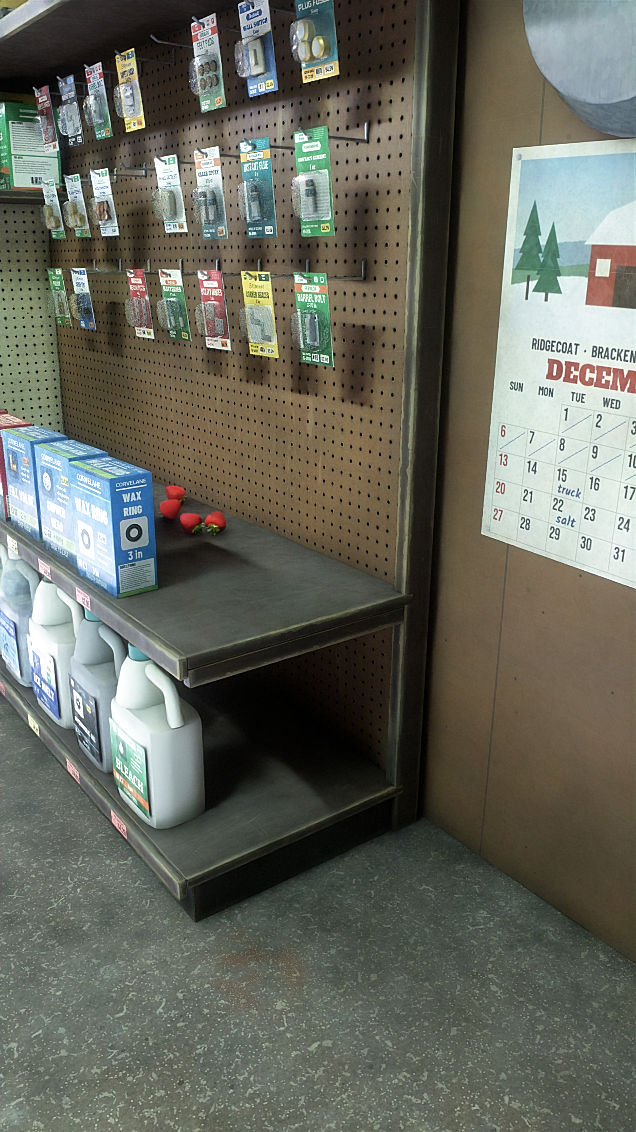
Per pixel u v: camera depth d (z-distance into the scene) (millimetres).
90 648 1584
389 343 1376
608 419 1148
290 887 1451
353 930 1357
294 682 1807
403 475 1381
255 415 1730
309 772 1602
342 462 1533
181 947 1319
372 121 1308
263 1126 1039
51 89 2212
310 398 1572
